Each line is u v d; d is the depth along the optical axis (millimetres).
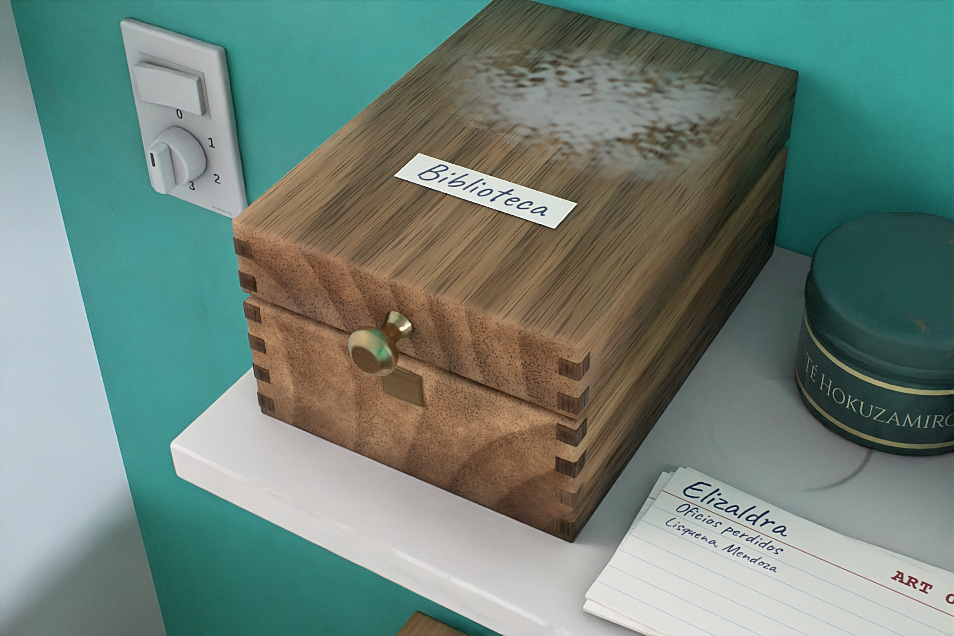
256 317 569
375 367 512
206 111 848
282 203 551
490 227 537
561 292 508
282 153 846
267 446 592
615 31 647
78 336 1070
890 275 575
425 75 620
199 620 1261
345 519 561
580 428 513
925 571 526
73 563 1157
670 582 525
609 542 550
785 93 611
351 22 757
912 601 516
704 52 632
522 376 509
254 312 568
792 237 683
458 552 548
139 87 853
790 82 613
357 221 541
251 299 567
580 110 596
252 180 875
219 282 954
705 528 544
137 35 843
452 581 539
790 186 667
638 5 655
